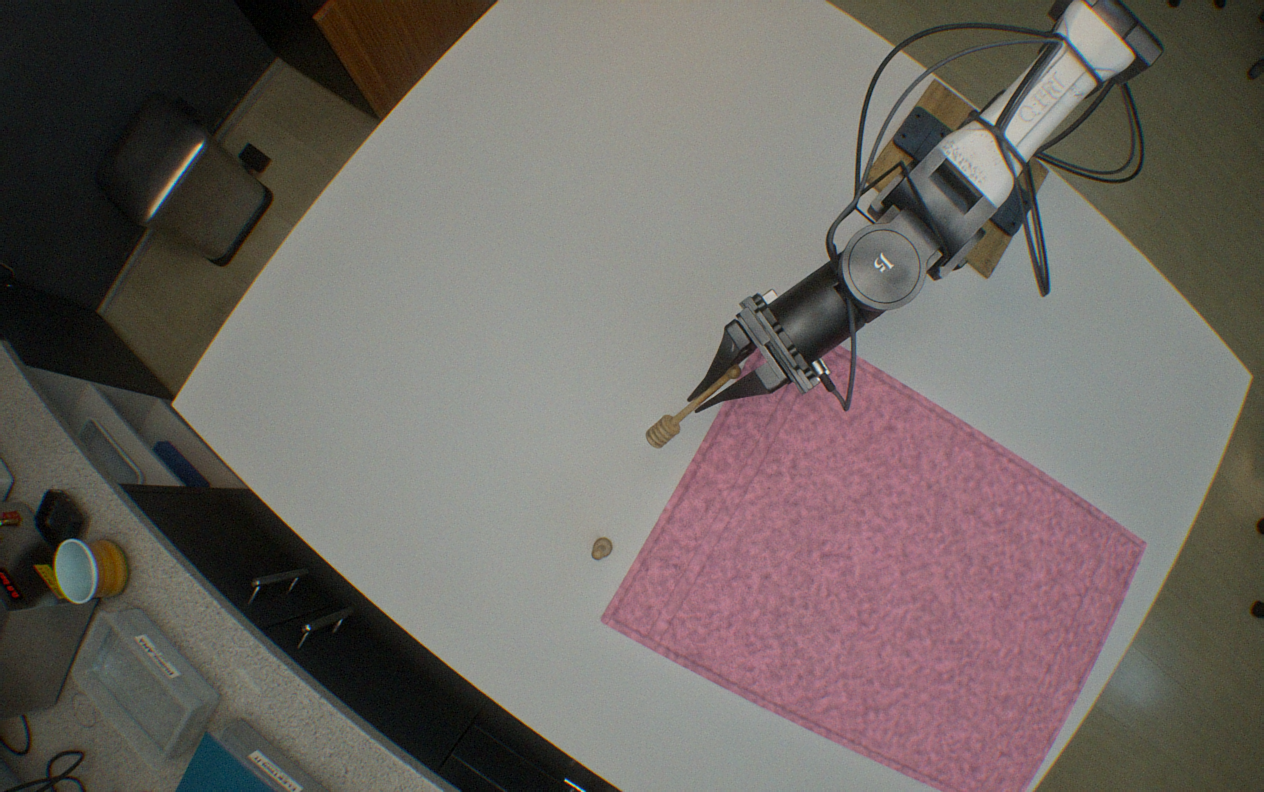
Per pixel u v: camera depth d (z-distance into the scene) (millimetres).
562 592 824
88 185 1415
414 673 1087
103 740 749
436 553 827
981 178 504
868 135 896
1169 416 859
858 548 830
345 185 879
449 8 1636
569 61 903
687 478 837
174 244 1758
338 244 869
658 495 838
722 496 835
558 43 906
